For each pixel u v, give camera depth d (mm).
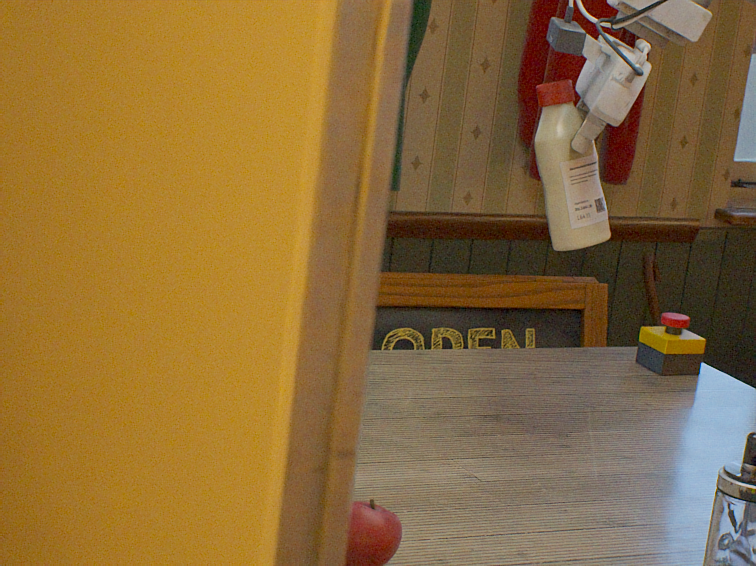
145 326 779
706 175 3842
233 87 682
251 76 665
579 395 2288
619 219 3745
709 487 1977
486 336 2898
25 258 969
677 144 3785
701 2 1830
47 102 929
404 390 2214
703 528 1840
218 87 697
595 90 1834
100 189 842
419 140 3497
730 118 3830
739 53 3795
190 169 727
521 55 3514
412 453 1970
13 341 992
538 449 2040
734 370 4024
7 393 1004
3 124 1015
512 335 2917
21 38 978
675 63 3727
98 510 842
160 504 759
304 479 653
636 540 1781
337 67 615
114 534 819
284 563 659
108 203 830
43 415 933
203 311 712
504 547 1717
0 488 1017
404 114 3335
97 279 845
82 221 869
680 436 2160
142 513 781
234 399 680
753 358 4041
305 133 618
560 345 2954
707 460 2076
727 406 2321
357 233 637
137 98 791
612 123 1803
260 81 657
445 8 3446
